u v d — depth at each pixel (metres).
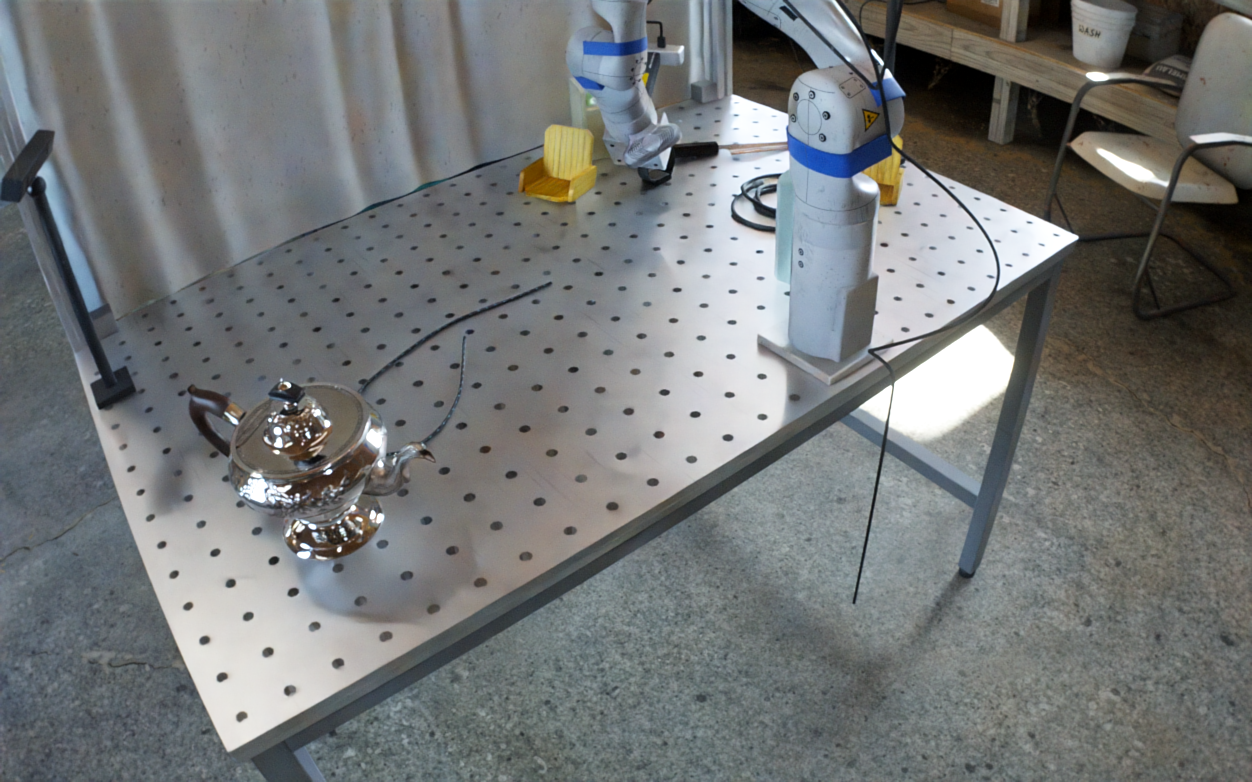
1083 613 1.653
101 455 2.161
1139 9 3.296
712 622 1.711
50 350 2.597
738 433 0.952
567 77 1.555
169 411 1.024
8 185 0.784
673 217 1.338
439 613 0.779
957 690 1.546
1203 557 1.729
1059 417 2.127
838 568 1.799
